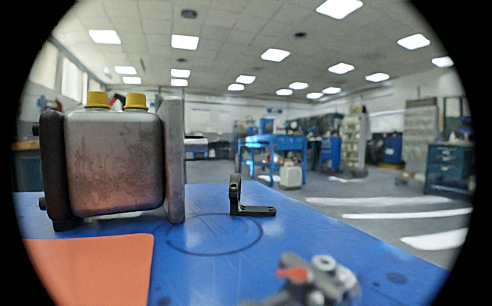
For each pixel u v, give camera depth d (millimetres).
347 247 155
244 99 9855
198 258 142
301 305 72
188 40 4515
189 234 180
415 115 3524
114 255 135
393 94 6805
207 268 131
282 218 220
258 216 225
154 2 3063
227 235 179
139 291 102
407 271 118
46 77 3622
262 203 273
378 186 3828
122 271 118
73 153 162
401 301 93
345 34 4081
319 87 8583
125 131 180
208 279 120
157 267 129
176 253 148
